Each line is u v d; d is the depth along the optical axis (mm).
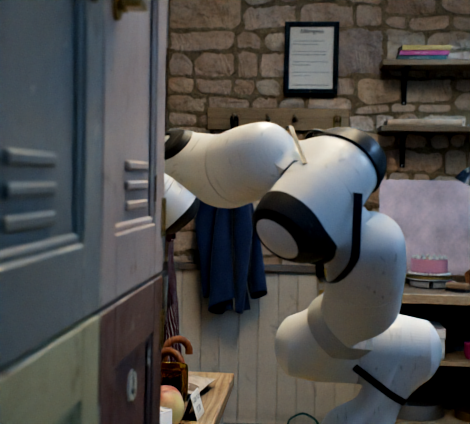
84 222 844
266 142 1351
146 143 1185
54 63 766
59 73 782
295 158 1352
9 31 655
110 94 935
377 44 4808
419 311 4728
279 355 1545
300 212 1275
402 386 1517
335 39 4773
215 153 1402
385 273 1336
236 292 4632
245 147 1352
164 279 4633
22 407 675
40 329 713
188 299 4878
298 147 1347
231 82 4881
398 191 4661
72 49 821
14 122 668
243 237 4646
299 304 4826
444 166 4796
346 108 4829
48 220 739
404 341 1511
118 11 941
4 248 653
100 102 893
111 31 935
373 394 1518
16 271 653
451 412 4376
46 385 733
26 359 687
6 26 649
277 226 1283
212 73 4888
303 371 1533
